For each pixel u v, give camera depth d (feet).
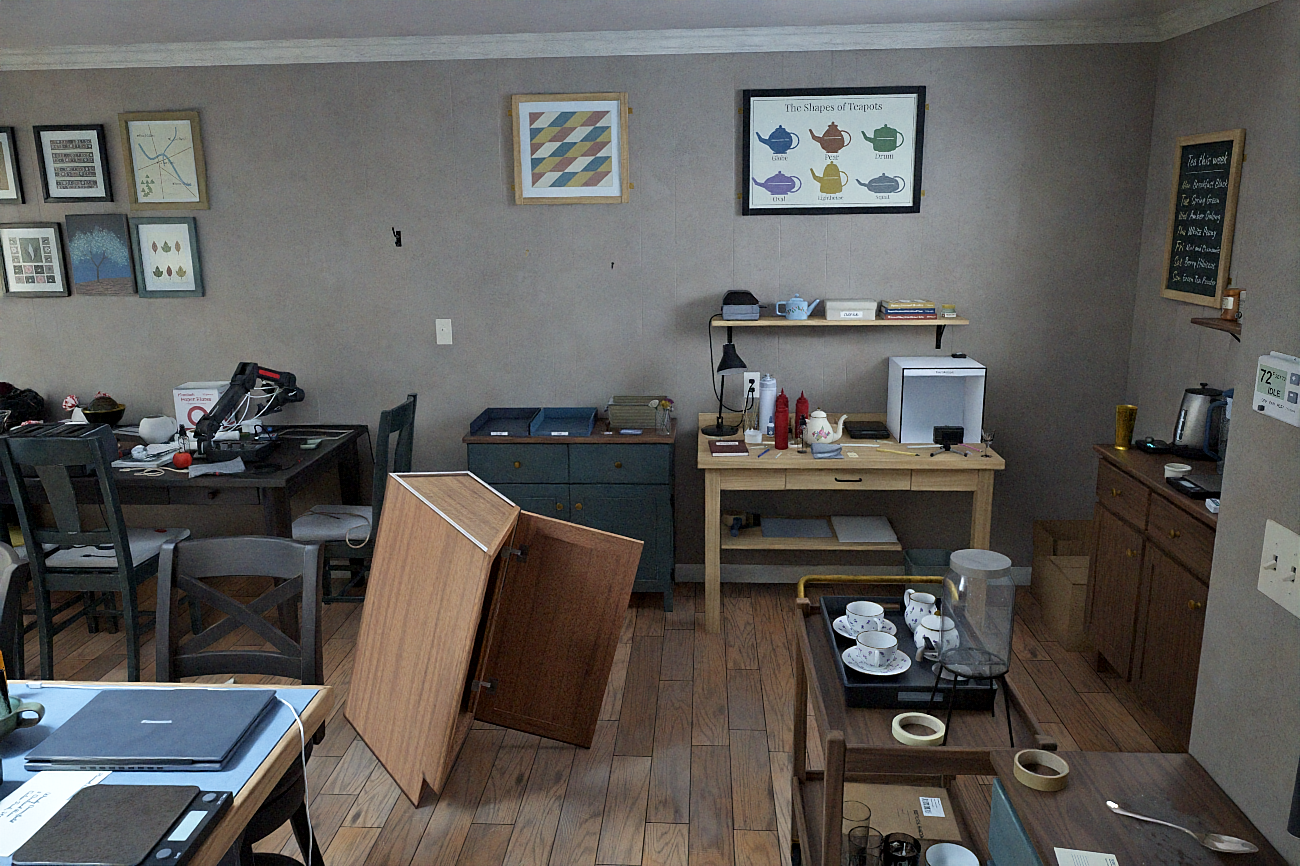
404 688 9.594
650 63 13.299
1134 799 5.117
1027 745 5.988
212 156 13.967
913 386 13.976
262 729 5.190
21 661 12.019
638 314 14.092
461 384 14.499
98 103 13.899
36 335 14.749
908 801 7.940
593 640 10.114
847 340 13.985
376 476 12.520
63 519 11.534
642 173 13.638
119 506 11.561
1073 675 11.835
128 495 12.143
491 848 8.810
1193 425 10.678
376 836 9.001
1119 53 12.895
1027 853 4.971
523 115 13.523
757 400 14.267
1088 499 14.288
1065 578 12.486
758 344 14.079
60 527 11.568
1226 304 10.475
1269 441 4.778
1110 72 12.955
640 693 11.555
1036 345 13.830
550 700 10.303
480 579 8.637
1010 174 13.328
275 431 14.293
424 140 13.726
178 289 14.400
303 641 7.132
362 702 10.238
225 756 4.864
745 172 13.470
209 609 14.167
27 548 11.695
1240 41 10.923
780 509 14.623
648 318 14.096
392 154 13.798
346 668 12.292
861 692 6.407
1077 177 13.282
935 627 6.976
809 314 13.608
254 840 6.434
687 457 14.532
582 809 9.358
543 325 14.217
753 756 10.208
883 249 13.663
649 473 13.298
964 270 13.658
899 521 14.547
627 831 9.019
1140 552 10.310
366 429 14.465
